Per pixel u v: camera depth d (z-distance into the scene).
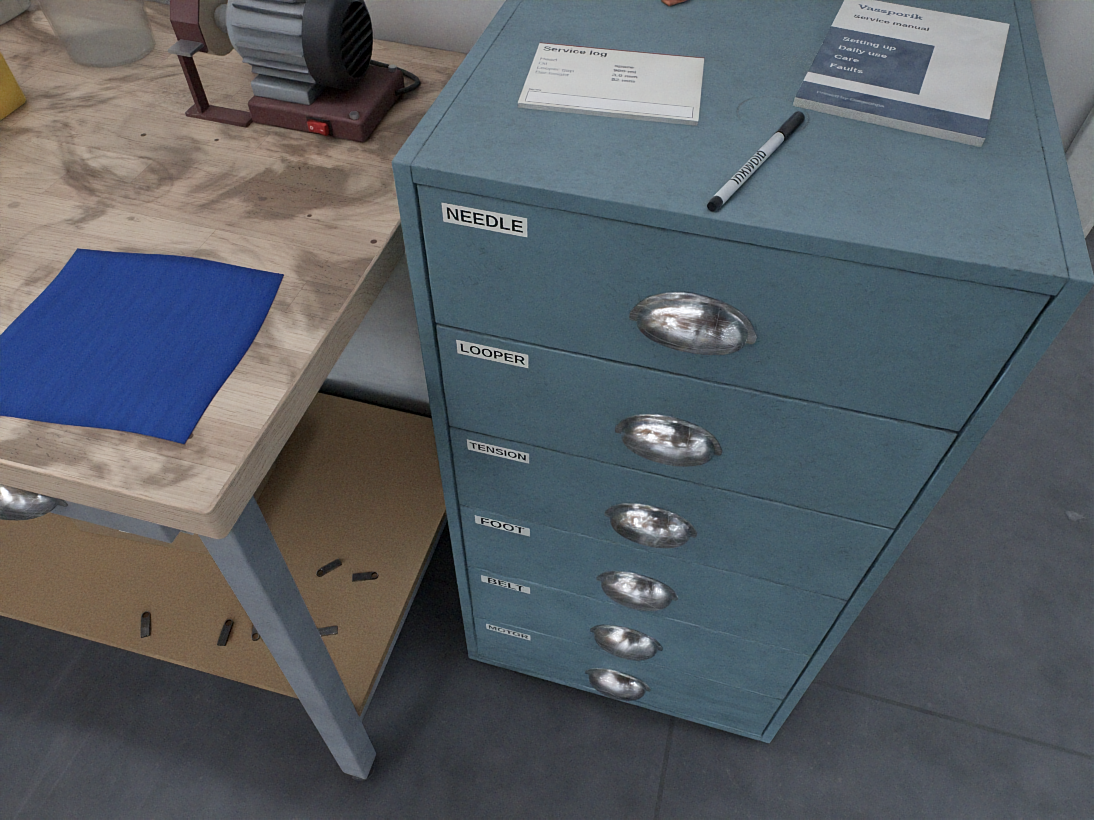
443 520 1.351
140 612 1.221
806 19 0.769
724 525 0.846
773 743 1.306
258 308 0.701
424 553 1.293
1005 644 1.424
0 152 0.845
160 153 0.852
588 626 1.116
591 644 1.158
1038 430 1.740
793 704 1.120
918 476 0.710
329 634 1.198
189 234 0.766
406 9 0.990
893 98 0.661
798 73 0.702
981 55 0.709
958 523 1.584
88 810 1.230
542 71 0.690
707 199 0.582
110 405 0.627
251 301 0.707
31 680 1.355
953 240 0.555
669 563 0.933
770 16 0.773
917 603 1.471
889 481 0.725
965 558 1.533
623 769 1.275
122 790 1.248
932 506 0.733
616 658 1.170
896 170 0.608
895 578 1.503
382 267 0.768
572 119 0.649
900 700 1.356
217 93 0.932
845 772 1.280
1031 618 1.457
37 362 0.655
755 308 0.618
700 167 0.608
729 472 0.777
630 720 1.324
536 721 1.321
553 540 0.966
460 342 0.740
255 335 0.680
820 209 0.576
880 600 1.473
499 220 0.621
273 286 0.720
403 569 1.274
